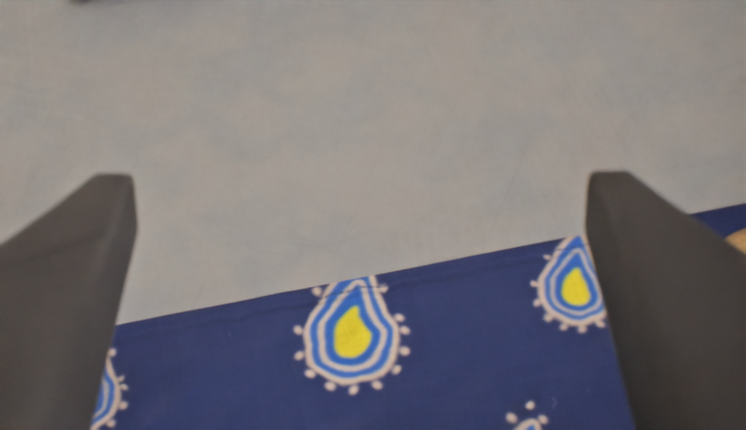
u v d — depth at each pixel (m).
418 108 0.595
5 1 0.652
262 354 0.535
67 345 0.109
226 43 0.625
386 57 0.612
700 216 0.551
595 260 0.131
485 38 0.613
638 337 0.111
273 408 0.521
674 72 0.593
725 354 0.103
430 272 0.548
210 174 0.586
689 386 0.100
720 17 0.607
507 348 0.526
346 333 0.536
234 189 0.580
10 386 0.102
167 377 0.532
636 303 0.113
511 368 0.522
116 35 0.634
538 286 0.540
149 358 0.538
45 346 0.108
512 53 0.607
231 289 0.553
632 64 0.597
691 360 0.103
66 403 0.106
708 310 0.109
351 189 0.575
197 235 0.569
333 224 0.566
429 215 0.564
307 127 0.595
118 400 0.529
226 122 0.600
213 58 0.621
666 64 0.595
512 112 0.589
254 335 0.540
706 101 0.583
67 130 0.606
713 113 0.579
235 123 0.599
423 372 0.524
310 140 0.591
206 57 0.622
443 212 0.564
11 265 0.120
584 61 0.601
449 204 0.566
